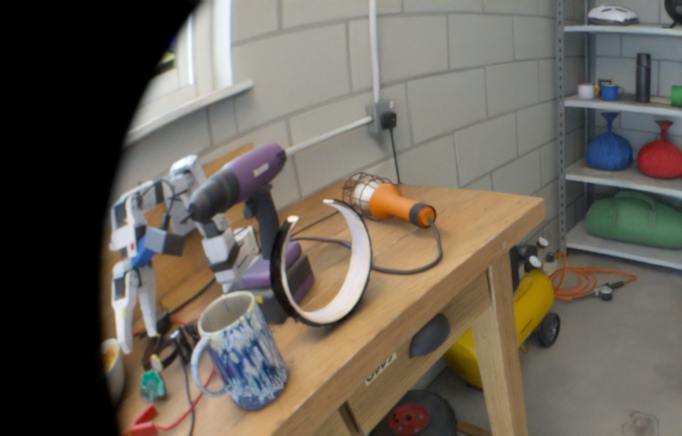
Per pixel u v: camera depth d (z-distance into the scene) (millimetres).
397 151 1210
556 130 2203
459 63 1346
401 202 678
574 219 2728
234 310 368
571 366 1751
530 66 1788
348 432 521
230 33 543
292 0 656
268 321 479
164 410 325
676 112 1845
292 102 796
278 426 345
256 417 349
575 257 2517
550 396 1611
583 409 1554
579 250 2589
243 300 368
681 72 2133
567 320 2012
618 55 2219
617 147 2214
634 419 1508
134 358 391
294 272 514
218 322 352
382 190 705
